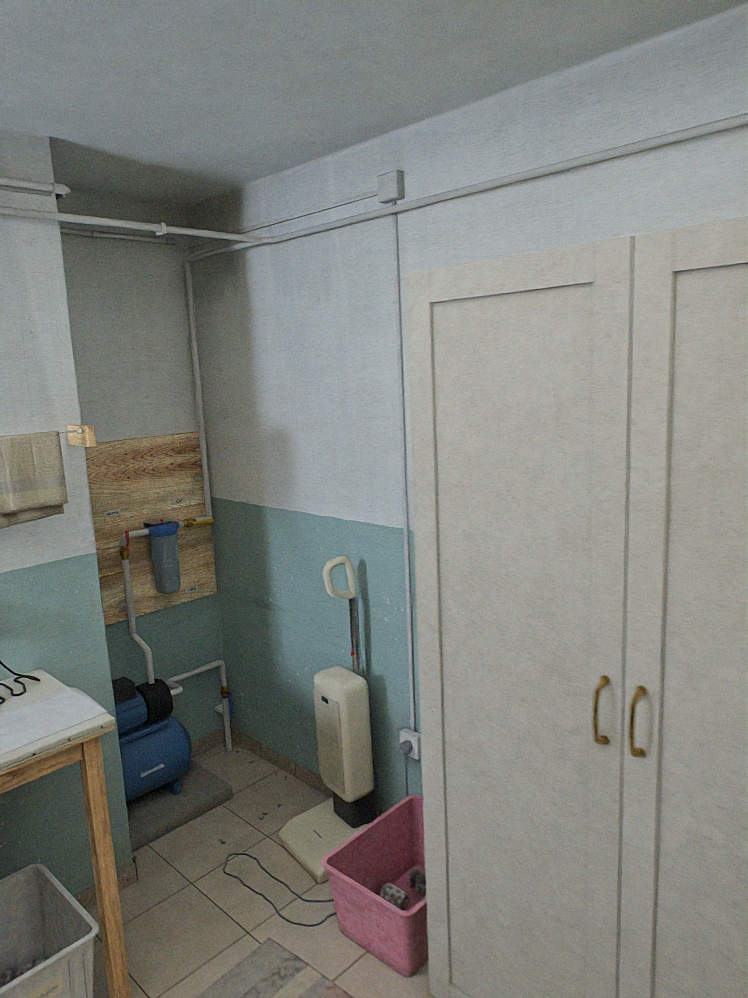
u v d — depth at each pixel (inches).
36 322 82.88
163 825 108.30
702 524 48.73
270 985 80.91
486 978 70.43
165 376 119.80
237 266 111.86
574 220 71.97
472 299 58.94
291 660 118.37
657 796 54.04
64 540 87.68
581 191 70.98
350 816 102.94
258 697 127.27
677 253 46.79
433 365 62.84
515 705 62.51
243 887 96.91
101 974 83.78
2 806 85.33
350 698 98.18
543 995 65.56
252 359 112.89
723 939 52.42
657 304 48.20
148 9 55.04
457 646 66.17
